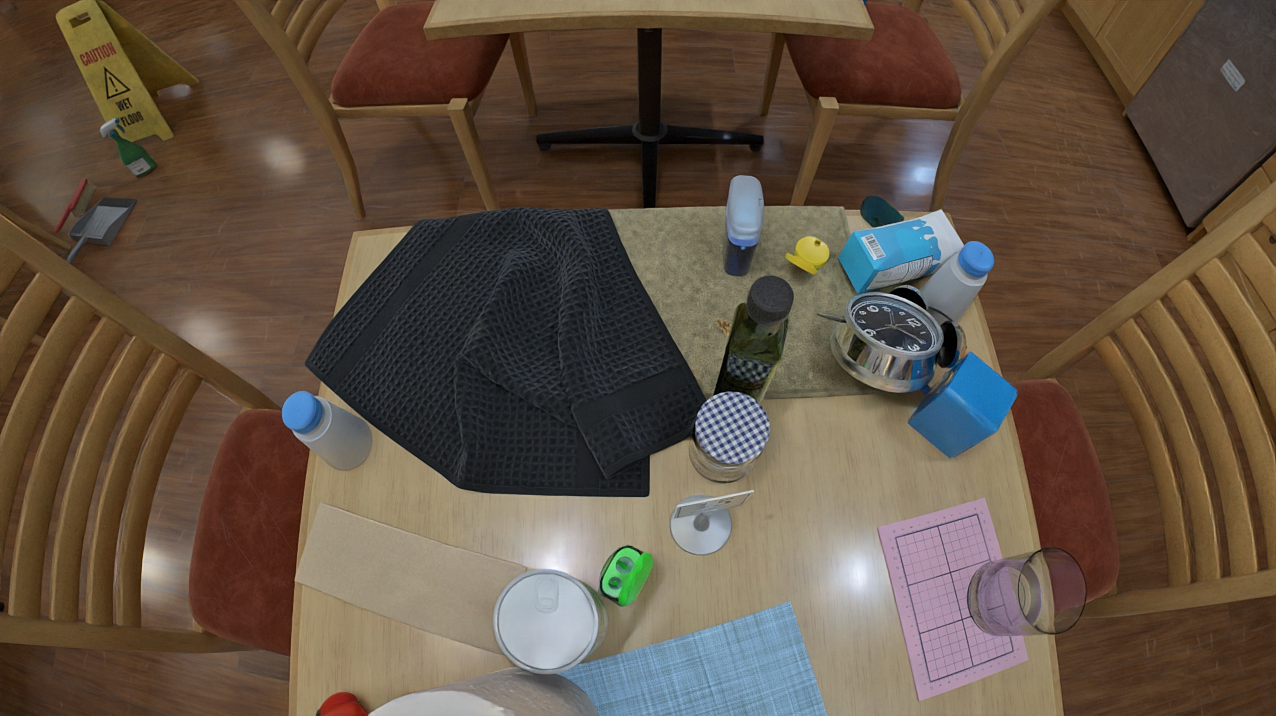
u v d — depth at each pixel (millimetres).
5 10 2784
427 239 691
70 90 2121
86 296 595
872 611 520
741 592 532
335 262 1564
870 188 1651
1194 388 653
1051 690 473
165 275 1572
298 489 811
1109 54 1860
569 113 1788
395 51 1245
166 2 2398
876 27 1269
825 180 1662
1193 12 1385
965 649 496
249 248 1600
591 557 547
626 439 571
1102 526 767
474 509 566
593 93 1828
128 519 681
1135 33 1688
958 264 579
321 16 1188
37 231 1509
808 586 532
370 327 648
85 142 1914
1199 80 1415
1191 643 1067
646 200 1566
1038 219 1616
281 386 1404
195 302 1523
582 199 1634
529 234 693
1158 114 1639
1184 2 1413
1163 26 1537
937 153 1722
